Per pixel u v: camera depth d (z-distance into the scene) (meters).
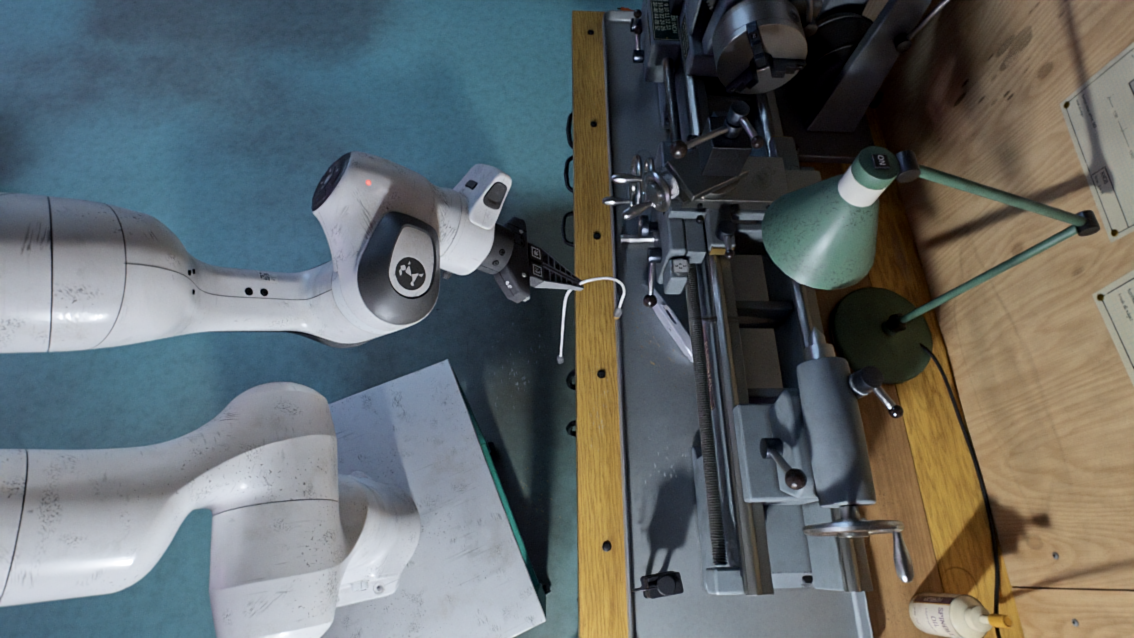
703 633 0.777
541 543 1.555
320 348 1.740
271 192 1.956
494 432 1.670
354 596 0.807
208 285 0.511
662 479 0.858
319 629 0.499
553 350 1.785
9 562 0.366
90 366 1.672
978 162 0.904
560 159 2.087
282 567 0.484
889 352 0.940
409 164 2.038
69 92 2.081
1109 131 0.682
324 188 0.544
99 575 0.407
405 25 2.318
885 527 0.518
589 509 0.837
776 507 0.782
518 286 0.685
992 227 0.874
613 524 0.831
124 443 1.590
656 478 0.859
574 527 1.578
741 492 0.681
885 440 0.907
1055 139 0.761
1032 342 0.798
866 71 0.995
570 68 2.275
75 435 1.590
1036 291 0.792
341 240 0.540
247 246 1.866
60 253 0.359
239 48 2.216
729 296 0.791
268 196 1.948
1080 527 0.717
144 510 0.425
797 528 0.772
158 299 0.408
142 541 0.421
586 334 0.950
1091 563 0.700
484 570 0.840
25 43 2.167
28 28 2.200
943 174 0.569
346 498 0.648
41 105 2.050
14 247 0.344
